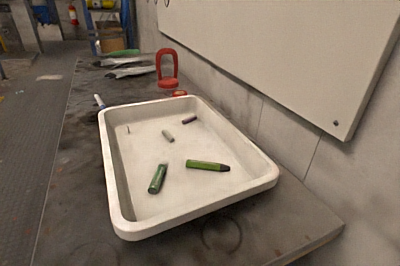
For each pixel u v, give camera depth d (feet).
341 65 1.018
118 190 1.159
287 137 1.523
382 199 1.014
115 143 1.710
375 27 0.865
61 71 11.984
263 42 1.487
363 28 0.906
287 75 1.339
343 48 0.996
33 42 14.618
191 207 1.064
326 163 1.263
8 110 8.006
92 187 1.358
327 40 1.060
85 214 1.193
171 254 1.029
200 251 1.045
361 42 0.922
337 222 1.212
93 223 1.149
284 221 1.205
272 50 1.421
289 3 1.230
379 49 0.866
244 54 1.715
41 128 7.076
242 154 1.589
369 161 1.038
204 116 2.082
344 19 0.970
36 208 4.515
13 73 11.318
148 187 1.309
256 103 1.787
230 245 1.076
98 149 1.683
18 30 14.023
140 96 2.567
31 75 11.253
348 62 0.986
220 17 1.953
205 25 2.259
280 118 1.555
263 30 1.466
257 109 1.789
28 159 5.784
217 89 2.404
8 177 5.213
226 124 1.772
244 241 1.097
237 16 1.712
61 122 7.441
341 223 1.208
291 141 1.494
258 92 1.737
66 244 1.049
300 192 1.390
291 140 1.492
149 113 2.076
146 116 2.070
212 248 1.060
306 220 1.216
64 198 1.277
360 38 0.923
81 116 2.107
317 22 1.092
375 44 0.876
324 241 1.212
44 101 8.755
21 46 14.187
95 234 1.098
